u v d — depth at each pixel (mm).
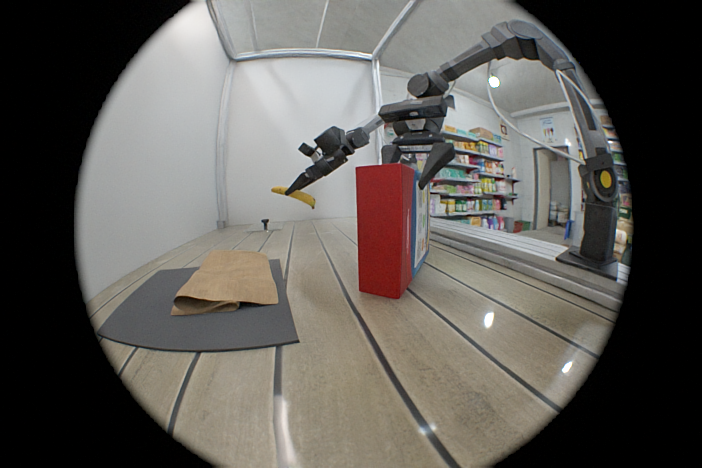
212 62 553
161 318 148
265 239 603
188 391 76
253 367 123
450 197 3253
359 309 221
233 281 232
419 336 164
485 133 2904
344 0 1013
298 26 1494
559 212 3993
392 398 99
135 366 64
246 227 867
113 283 182
